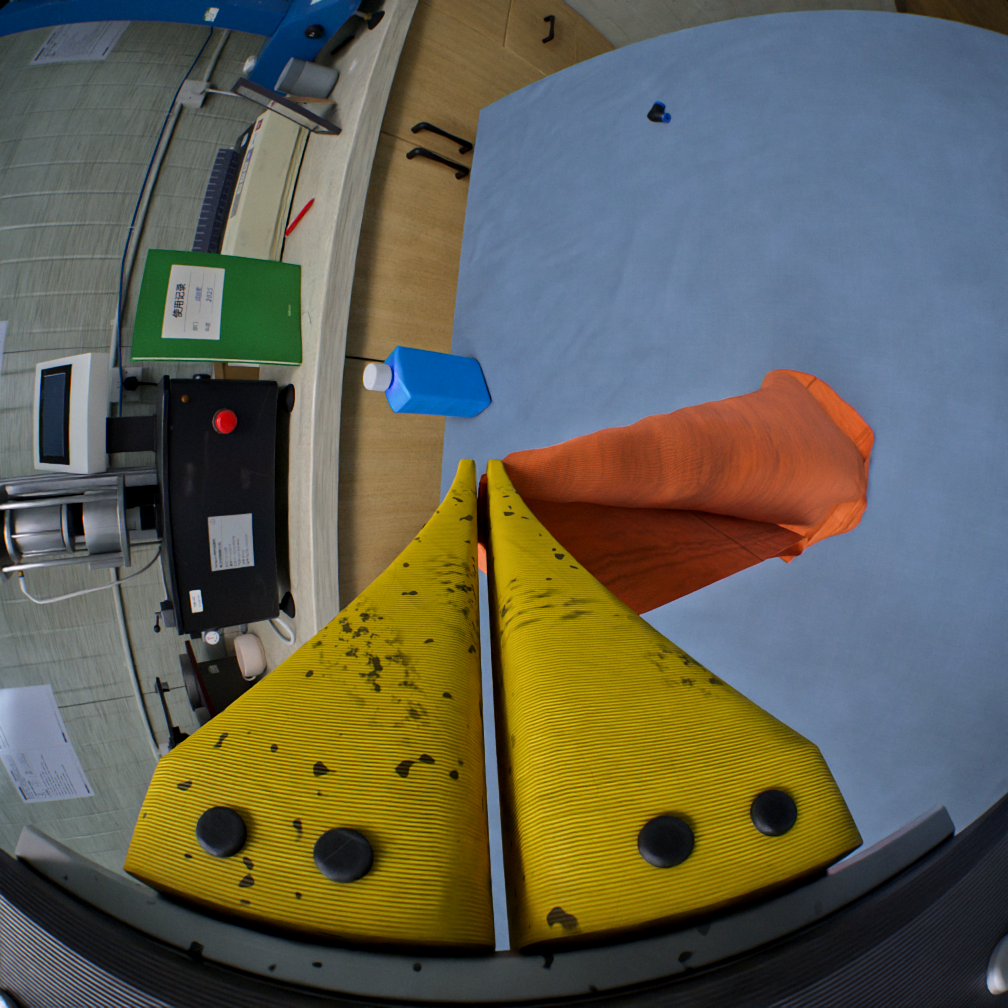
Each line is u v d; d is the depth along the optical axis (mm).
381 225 623
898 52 149
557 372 540
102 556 522
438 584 56
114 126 547
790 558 356
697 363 415
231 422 564
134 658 950
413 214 657
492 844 722
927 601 271
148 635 980
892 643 295
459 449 681
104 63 393
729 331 386
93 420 563
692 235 394
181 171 759
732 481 166
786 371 350
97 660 863
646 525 164
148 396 895
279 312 604
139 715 960
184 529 563
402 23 473
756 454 173
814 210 298
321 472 629
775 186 318
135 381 823
